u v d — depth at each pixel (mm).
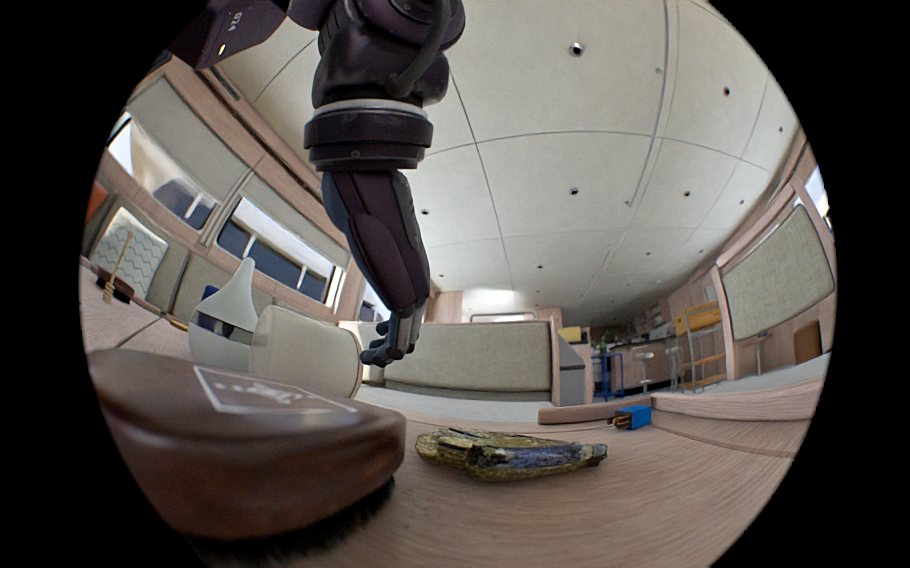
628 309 4047
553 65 638
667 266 2214
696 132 582
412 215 107
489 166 1365
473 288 3397
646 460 54
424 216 1911
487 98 898
